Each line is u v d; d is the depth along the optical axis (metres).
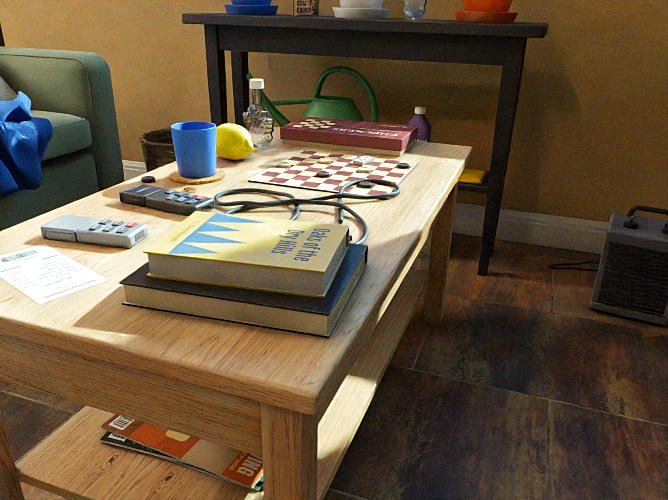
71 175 1.779
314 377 0.506
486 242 1.720
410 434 1.109
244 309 0.582
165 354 0.533
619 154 1.818
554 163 1.895
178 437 0.857
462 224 2.068
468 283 1.714
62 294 0.635
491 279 1.742
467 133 1.954
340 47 1.649
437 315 1.471
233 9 1.729
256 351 0.541
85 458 0.833
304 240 0.643
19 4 2.375
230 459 0.819
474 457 1.056
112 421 0.886
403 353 1.364
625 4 1.662
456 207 2.057
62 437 0.871
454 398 1.213
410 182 1.062
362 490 0.979
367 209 0.918
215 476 0.806
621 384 1.271
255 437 0.579
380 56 1.620
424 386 1.248
